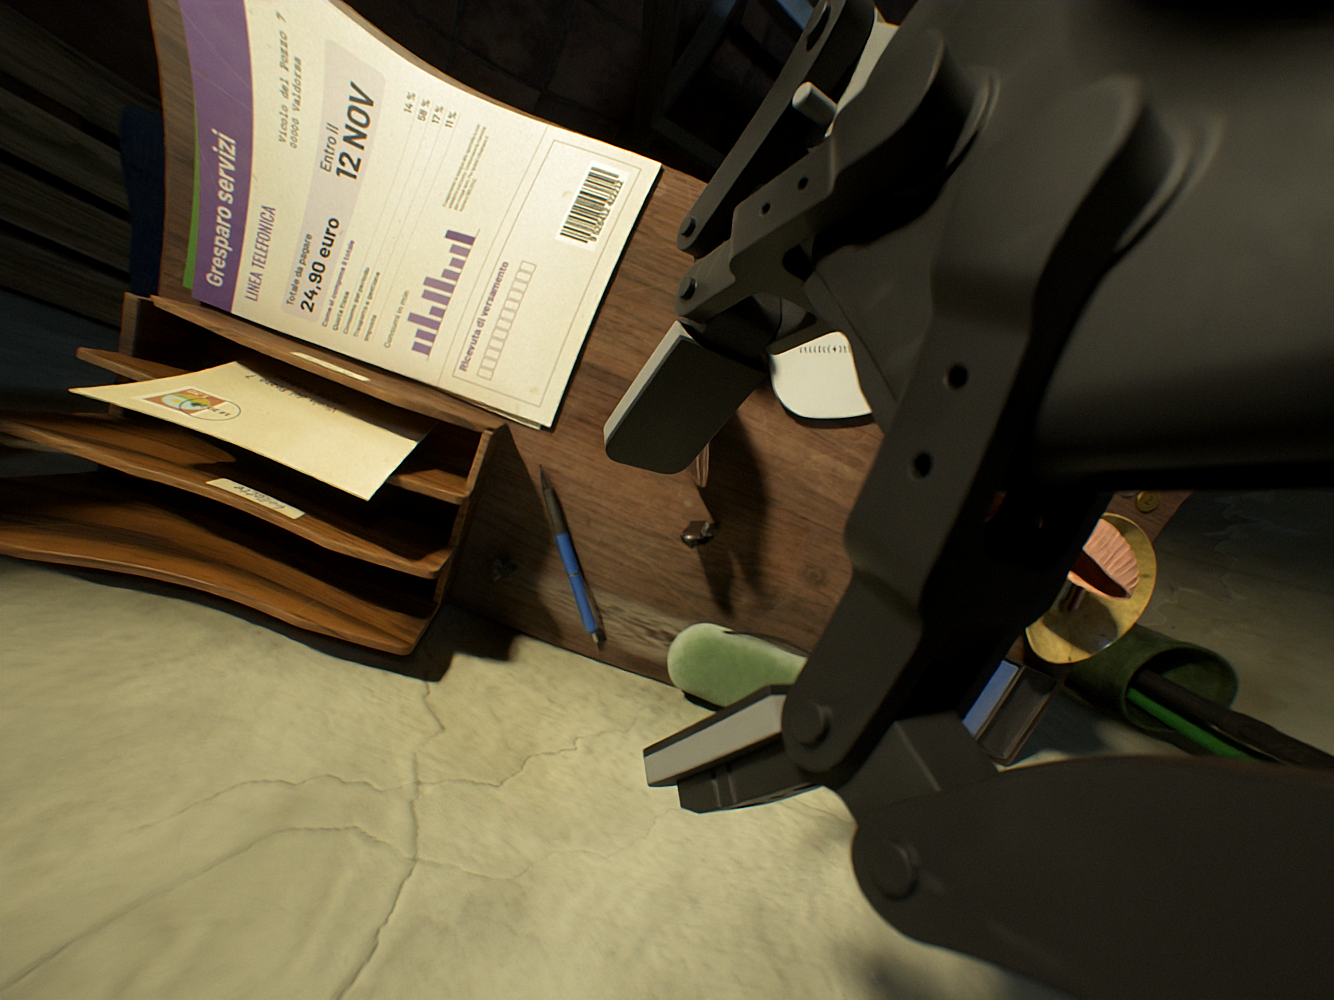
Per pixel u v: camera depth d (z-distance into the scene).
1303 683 0.971
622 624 0.434
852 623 0.058
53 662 0.217
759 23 1.006
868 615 0.056
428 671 0.325
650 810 0.291
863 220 0.068
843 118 0.062
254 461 0.327
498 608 0.421
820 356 0.396
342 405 0.337
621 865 0.238
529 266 0.361
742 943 0.216
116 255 0.647
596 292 0.372
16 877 0.163
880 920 0.259
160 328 0.310
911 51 0.053
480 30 0.959
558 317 0.373
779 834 0.307
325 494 0.336
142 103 0.618
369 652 0.309
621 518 0.415
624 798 0.293
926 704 0.060
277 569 0.296
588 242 0.362
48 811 0.175
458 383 0.375
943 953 0.258
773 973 0.208
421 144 0.329
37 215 0.637
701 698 0.454
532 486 0.402
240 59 0.312
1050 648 0.461
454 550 0.357
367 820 0.198
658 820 0.284
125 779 0.184
